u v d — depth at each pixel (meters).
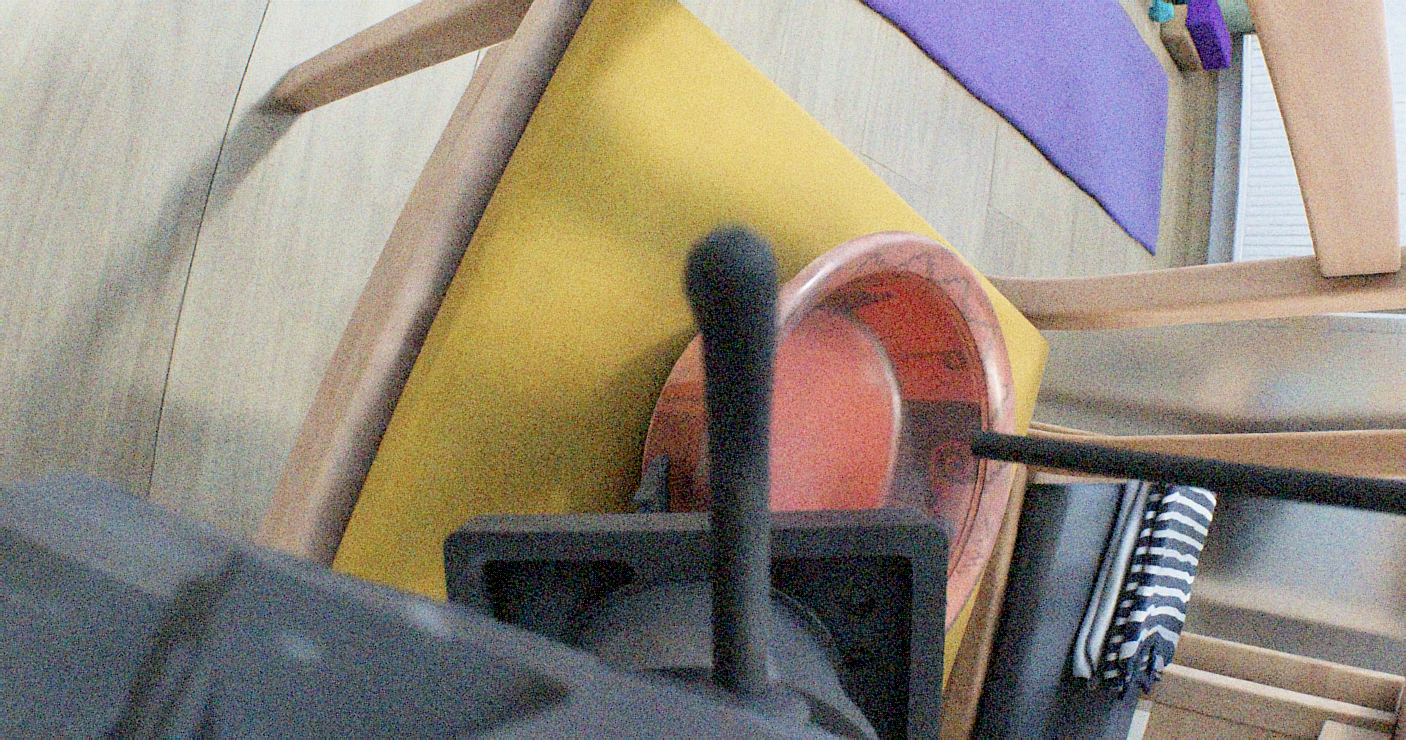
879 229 0.389
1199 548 0.754
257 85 0.594
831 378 0.359
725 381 0.072
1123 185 1.875
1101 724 0.768
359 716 0.051
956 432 0.389
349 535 0.245
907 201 1.228
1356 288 0.409
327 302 0.658
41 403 0.512
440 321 0.259
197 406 0.593
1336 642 0.896
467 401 0.250
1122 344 1.071
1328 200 0.352
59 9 0.484
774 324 0.066
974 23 1.321
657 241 0.295
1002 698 0.594
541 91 0.289
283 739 0.050
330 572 0.059
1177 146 2.225
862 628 0.179
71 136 0.505
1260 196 2.119
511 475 0.263
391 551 0.237
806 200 0.350
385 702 0.052
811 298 0.264
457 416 0.248
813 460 0.358
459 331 0.252
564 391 0.274
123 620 0.065
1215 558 1.005
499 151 0.281
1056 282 0.539
